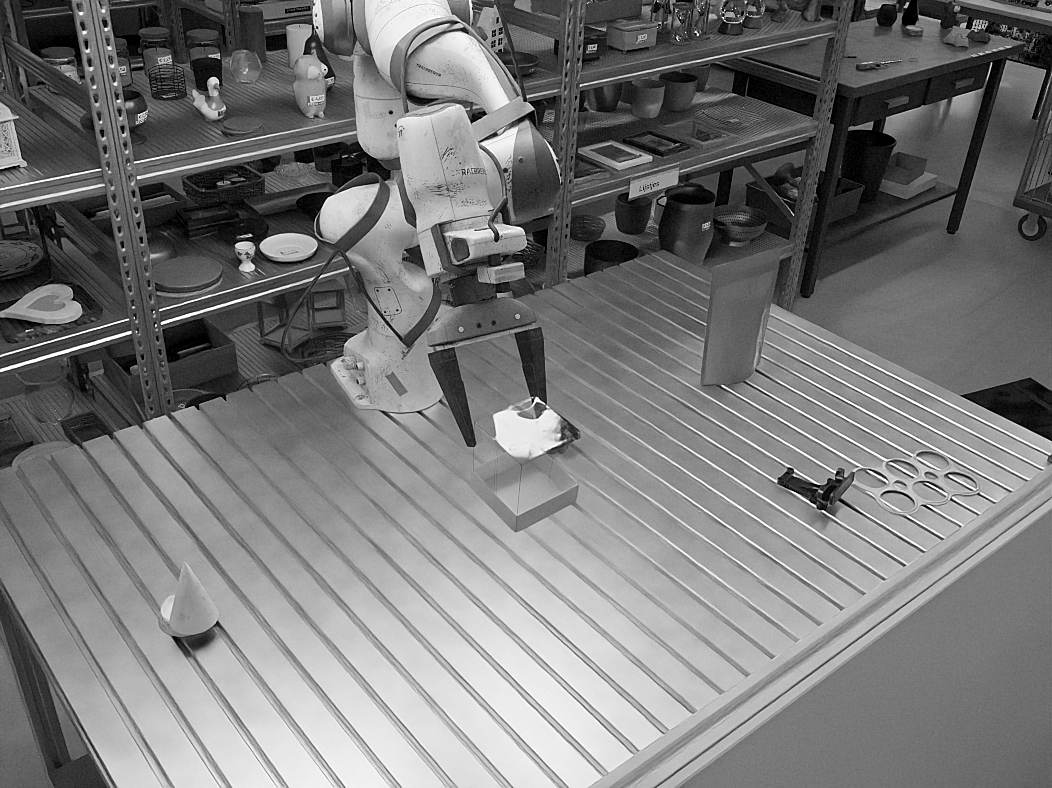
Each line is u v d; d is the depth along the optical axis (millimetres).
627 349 2018
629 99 3621
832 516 1608
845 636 577
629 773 495
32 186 1956
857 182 4417
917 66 3891
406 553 1492
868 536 1571
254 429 1754
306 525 1534
